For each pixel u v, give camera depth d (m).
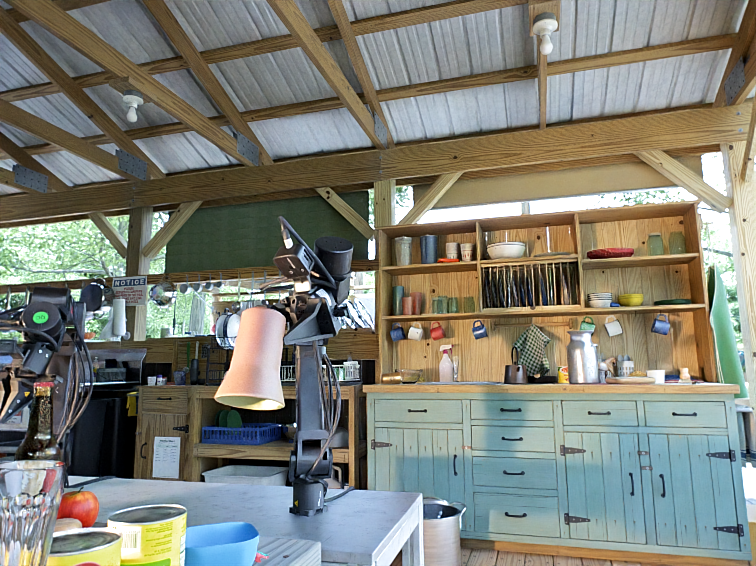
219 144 4.045
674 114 3.595
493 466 3.020
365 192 4.404
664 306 3.168
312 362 1.117
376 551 0.832
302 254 0.804
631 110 4.060
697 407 2.781
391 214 4.106
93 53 2.910
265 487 1.284
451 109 4.197
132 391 4.548
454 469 3.035
